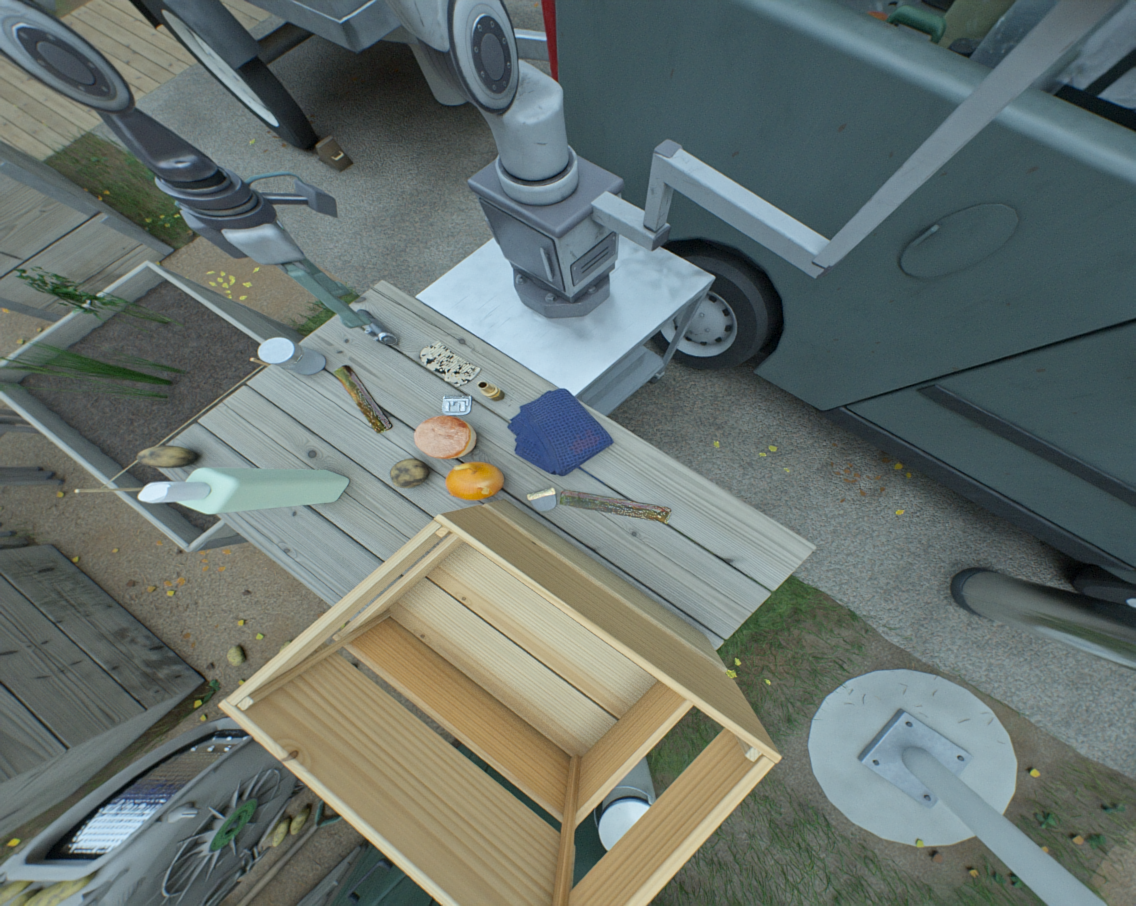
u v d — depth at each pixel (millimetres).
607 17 419
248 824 828
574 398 404
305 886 982
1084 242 357
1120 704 1007
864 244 485
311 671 273
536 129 302
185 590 1146
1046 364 491
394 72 1542
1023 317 452
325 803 1019
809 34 337
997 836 751
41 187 1072
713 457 1177
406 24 223
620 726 336
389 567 236
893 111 351
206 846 732
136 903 628
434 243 1369
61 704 870
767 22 346
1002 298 446
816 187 455
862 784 987
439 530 242
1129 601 948
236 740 884
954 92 319
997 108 150
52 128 1540
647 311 584
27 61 152
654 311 584
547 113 295
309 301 1336
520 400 424
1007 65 139
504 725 333
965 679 1026
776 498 1145
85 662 966
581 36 454
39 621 988
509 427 407
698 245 738
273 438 425
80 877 596
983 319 484
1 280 1155
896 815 971
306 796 1024
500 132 308
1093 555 828
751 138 447
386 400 429
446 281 607
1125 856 940
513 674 358
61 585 1095
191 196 221
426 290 604
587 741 345
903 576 1089
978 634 1052
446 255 1357
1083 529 766
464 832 234
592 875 229
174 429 870
